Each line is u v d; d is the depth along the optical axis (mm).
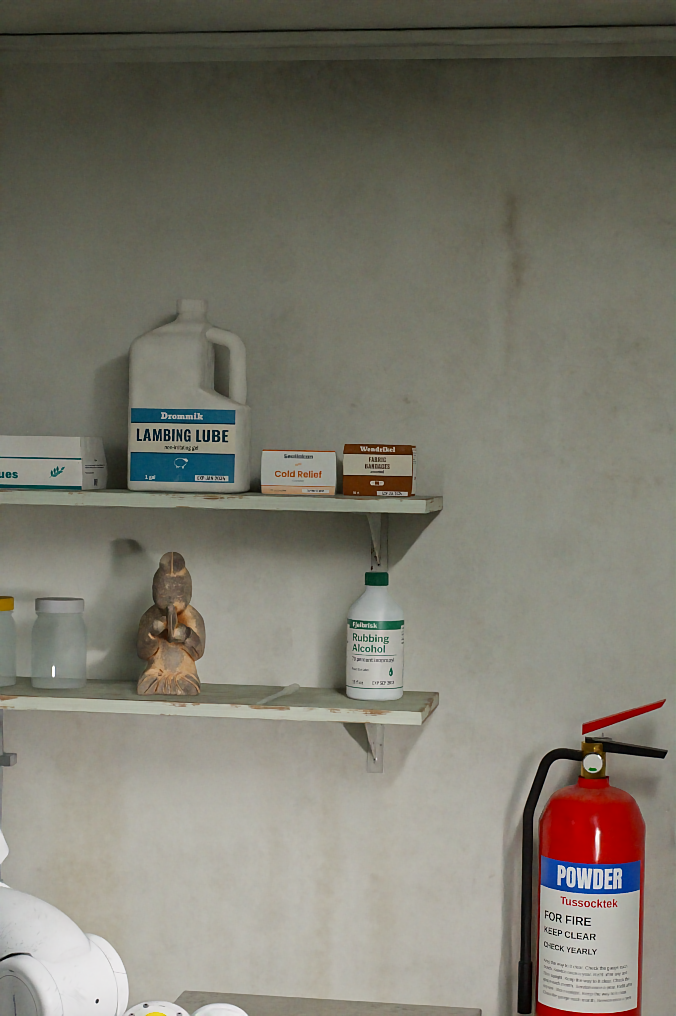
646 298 2780
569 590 2808
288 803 2879
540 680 2818
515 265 2807
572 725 2813
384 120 2829
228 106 2864
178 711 2672
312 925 2879
